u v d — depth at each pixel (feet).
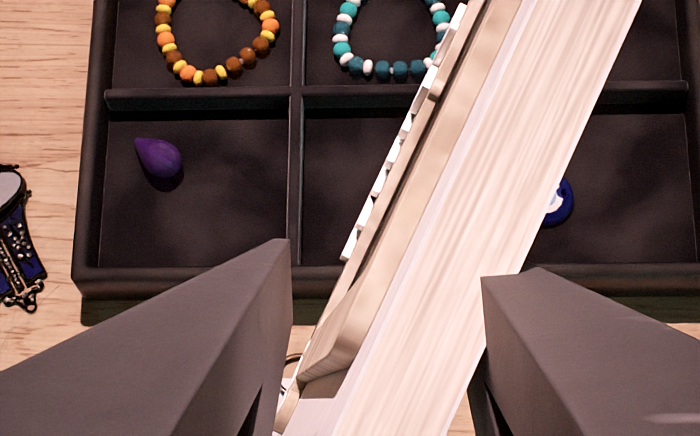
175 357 0.353
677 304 2.237
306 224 2.290
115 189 2.330
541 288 0.405
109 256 2.287
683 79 2.336
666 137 2.313
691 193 2.277
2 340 2.273
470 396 0.456
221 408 0.363
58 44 2.468
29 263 2.303
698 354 0.344
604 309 0.383
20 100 2.431
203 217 2.303
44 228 2.341
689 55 2.294
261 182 2.321
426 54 2.392
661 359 0.342
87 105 2.312
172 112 2.377
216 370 0.354
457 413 2.191
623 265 2.162
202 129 2.362
